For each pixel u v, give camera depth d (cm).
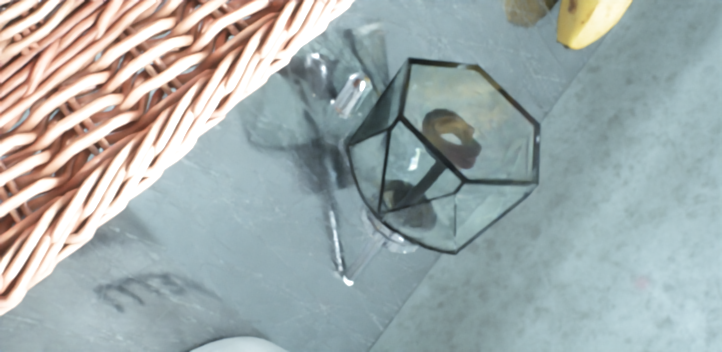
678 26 79.1
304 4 38.6
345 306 59.6
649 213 73.2
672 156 74.6
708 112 75.3
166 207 46.5
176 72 37.6
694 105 75.9
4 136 36.5
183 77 38.3
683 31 78.8
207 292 50.7
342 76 51.5
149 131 36.1
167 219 46.9
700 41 78.1
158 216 46.4
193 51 38.5
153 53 37.6
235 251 51.0
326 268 56.9
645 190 74.0
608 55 79.7
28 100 36.4
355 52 51.4
